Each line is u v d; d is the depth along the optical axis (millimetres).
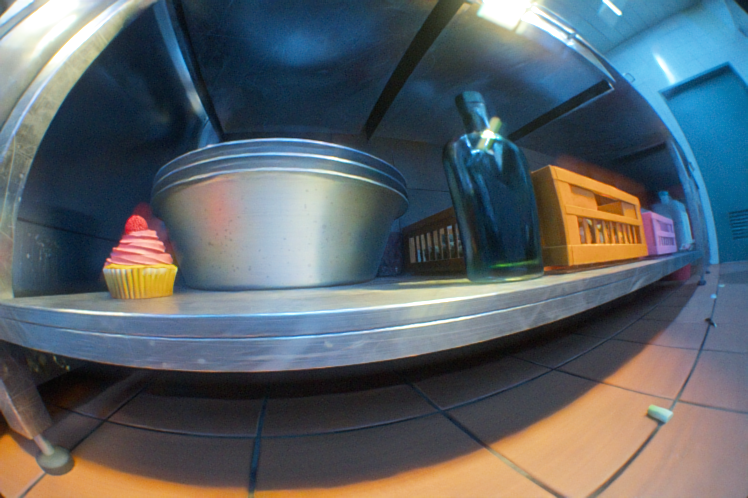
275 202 220
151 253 152
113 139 237
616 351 291
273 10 204
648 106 433
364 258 300
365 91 475
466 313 119
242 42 265
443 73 406
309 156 210
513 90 438
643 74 1083
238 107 470
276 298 156
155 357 77
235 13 190
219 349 87
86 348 65
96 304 91
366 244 295
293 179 219
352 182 250
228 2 160
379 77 424
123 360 72
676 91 866
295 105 505
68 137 139
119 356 71
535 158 1039
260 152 212
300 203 229
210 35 223
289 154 203
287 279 245
